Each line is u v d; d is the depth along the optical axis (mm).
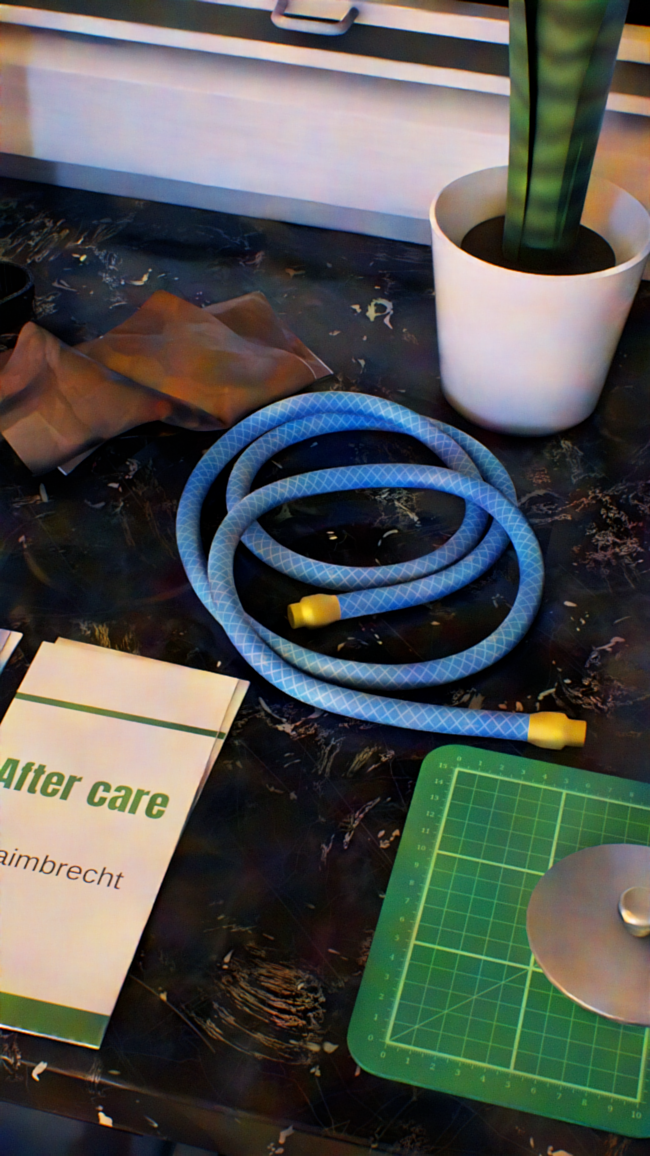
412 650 856
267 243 1137
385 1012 696
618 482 962
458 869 752
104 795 775
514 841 765
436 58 1038
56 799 772
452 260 924
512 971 713
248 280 1103
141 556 901
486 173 983
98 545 906
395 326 1070
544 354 939
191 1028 690
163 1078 673
